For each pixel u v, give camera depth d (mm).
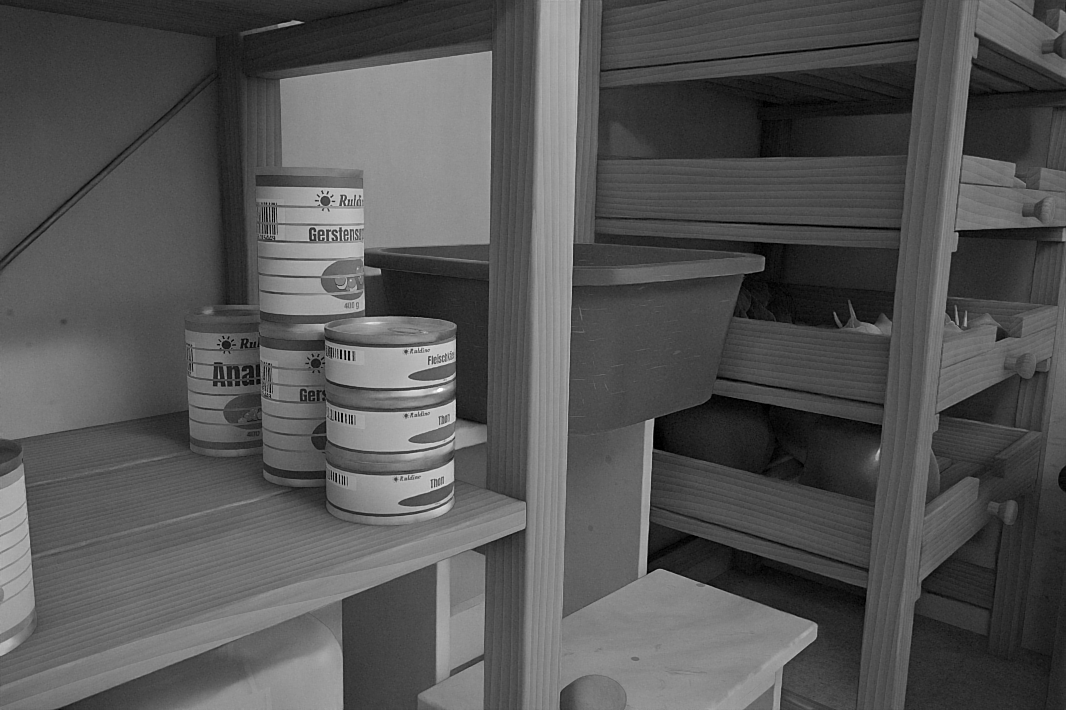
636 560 1072
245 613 444
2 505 382
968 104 1314
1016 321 1143
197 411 683
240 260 814
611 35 1137
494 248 592
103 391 774
